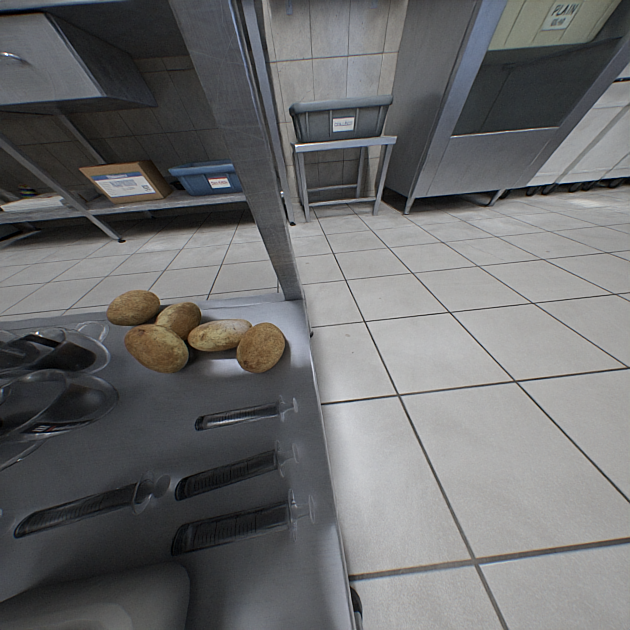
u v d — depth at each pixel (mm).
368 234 1114
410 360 514
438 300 678
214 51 127
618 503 308
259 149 175
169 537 169
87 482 200
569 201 1291
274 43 957
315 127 945
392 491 335
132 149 1249
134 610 113
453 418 409
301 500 180
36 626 99
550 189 1362
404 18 934
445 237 1023
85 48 676
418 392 454
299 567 153
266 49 970
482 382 460
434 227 1125
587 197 1325
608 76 771
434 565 278
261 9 650
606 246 859
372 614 252
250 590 147
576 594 253
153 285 864
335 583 147
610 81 785
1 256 1225
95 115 1104
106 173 1010
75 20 623
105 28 679
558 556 275
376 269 843
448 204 1402
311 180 1522
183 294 799
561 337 536
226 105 149
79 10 579
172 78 1018
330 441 393
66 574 158
